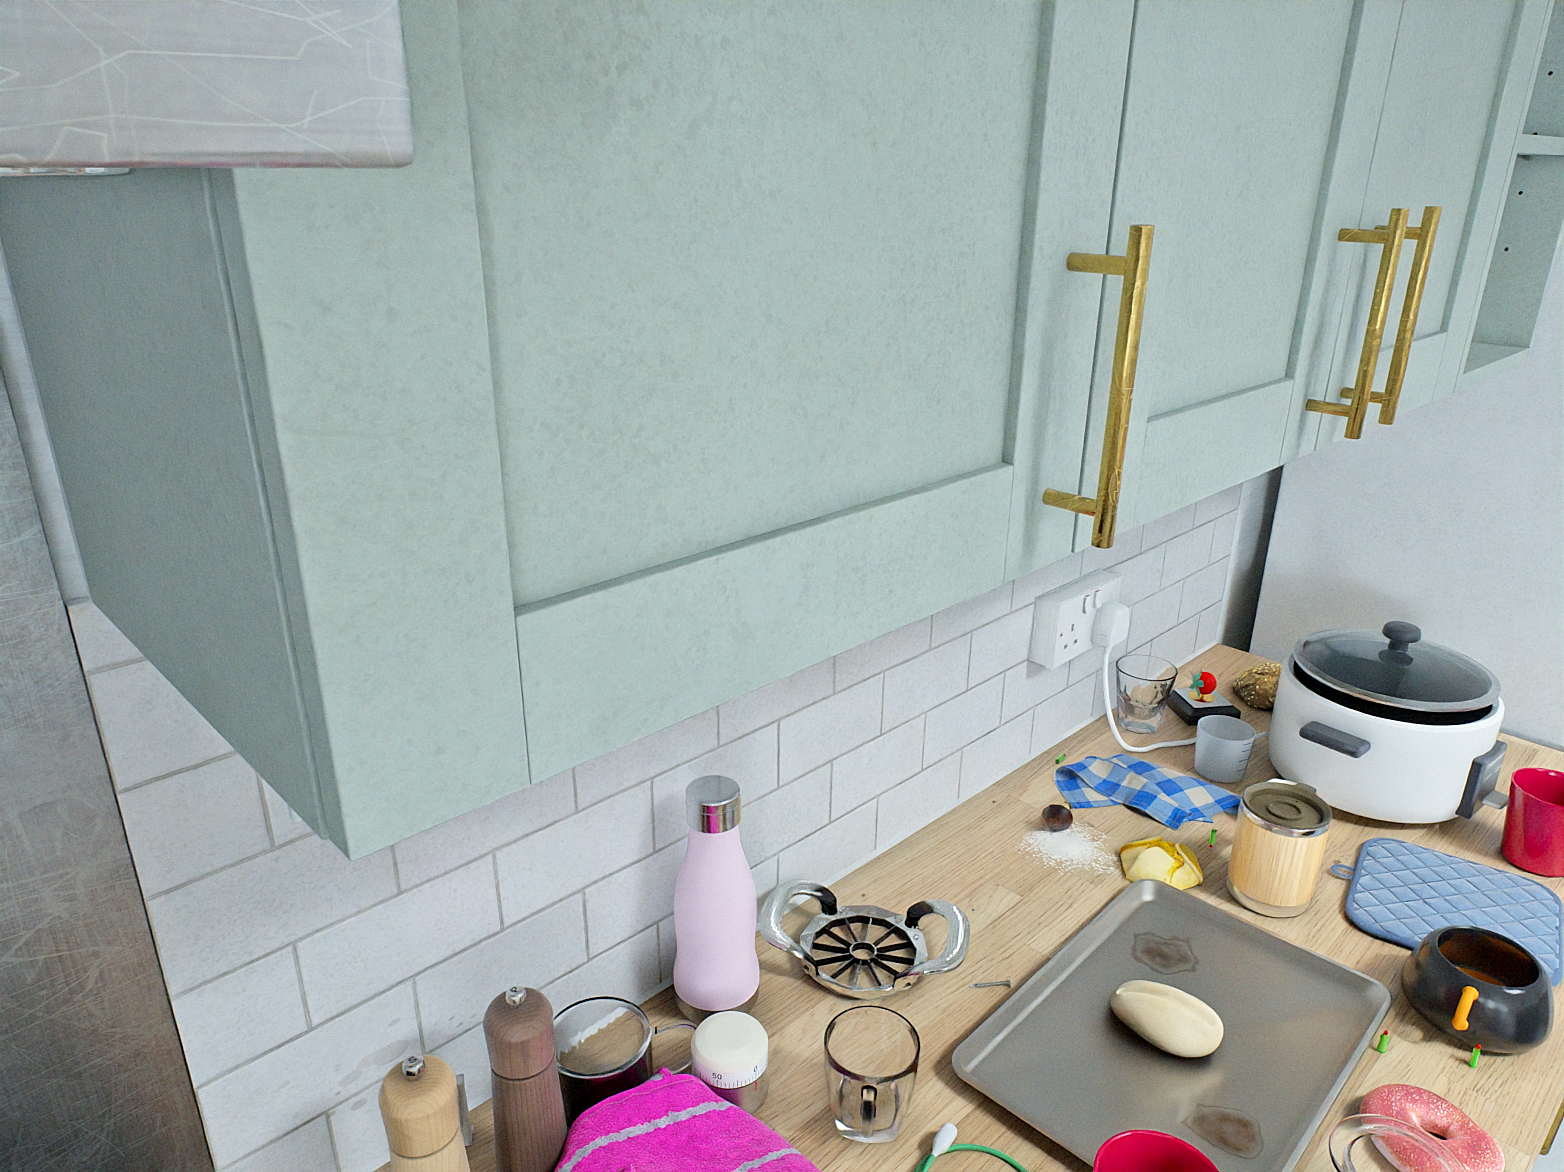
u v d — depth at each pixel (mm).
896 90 451
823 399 472
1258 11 644
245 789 664
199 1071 695
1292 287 789
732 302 421
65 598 573
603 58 354
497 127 335
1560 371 1332
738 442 444
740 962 926
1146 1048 930
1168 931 1072
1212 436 745
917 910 1051
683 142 384
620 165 369
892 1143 839
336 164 176
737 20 386
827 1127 853
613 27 353
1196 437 728
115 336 399
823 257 448
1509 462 1396
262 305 294
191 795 642
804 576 484
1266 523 1760
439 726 371
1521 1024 910
